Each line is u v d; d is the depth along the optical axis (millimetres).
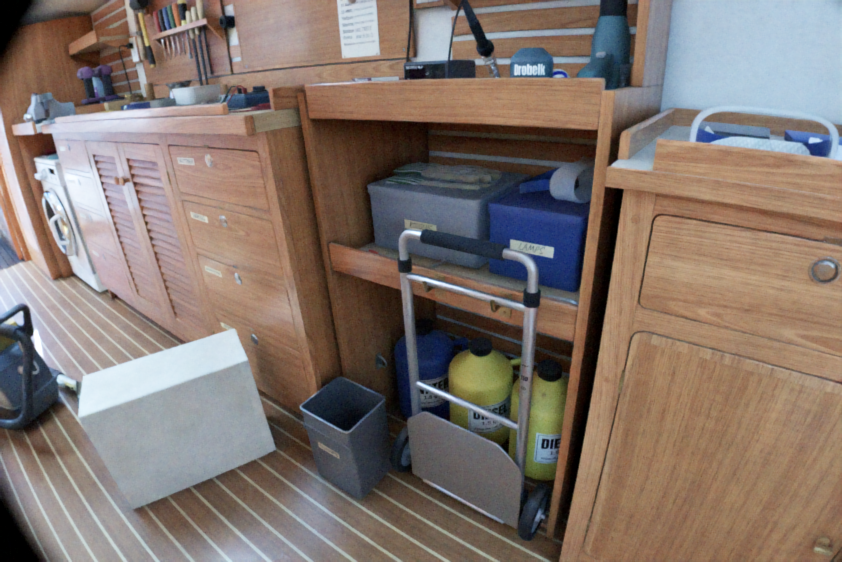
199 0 1456
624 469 667
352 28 1183
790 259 433
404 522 987
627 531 714
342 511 1016
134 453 955
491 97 625
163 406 963
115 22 1970
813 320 439
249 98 957
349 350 1119
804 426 483
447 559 902
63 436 1210
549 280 837
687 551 656
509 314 757
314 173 900
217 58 1578
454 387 1123
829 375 448
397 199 977
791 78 706
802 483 507
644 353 574
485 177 953
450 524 980
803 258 425
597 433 670
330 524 983
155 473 1002
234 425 1089
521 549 916
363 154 1006
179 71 1761
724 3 719
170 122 933
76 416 1295
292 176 890
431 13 1053
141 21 1703
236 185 941
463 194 913
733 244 462
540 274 843
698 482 599
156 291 1532
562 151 1003
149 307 1660
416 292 873
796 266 432
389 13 1102
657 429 606
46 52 1983
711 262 483
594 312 703
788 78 708
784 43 690
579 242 773
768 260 446
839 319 423
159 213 1271
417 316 1357
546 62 687
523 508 905
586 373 767
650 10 613
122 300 2047
